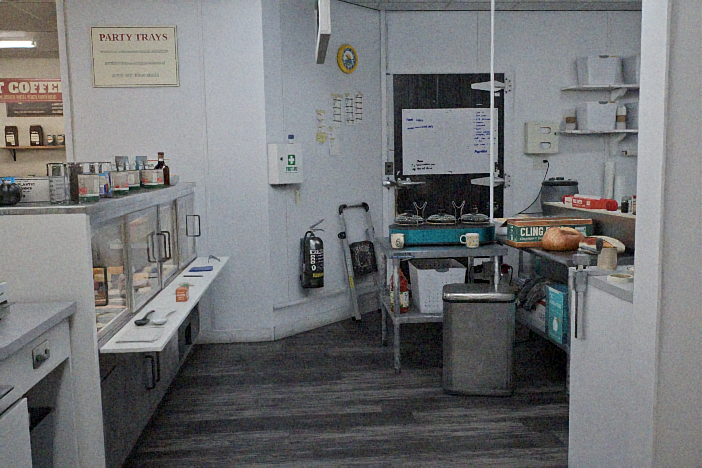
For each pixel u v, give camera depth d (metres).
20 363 1.943
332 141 5.449
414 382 4.070
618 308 2.403
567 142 6.092
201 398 3.865
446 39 5.900
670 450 2.147
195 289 3.582
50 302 2.377
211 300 4.994
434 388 3.958
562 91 6.034
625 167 6.162
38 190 2.546
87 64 4.735
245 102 4.851
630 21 6.010
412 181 5.977
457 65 5.934
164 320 2.874
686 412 2.136
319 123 5.318
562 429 3.336
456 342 3.790
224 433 3.364
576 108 6.013
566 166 6.117
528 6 5.798
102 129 4.794
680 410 2.134
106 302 2.488
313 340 5.051
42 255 2.381
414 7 5.754
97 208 2.480
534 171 6.099
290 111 5.067
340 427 3.412
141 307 3.165
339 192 5.557
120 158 3.909
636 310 2.200
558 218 4.262
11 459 1.862
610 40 6.015
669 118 2.021
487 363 3.780
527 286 4.331
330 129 5.422
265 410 3.662
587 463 2.710
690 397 2.131
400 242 4.142
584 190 6.156
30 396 2.397
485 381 3.794
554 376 4.132
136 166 3.902
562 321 3.703
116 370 2.688
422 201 6.005
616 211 4.064
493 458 3.031
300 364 4.468
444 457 3.050
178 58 4.779
